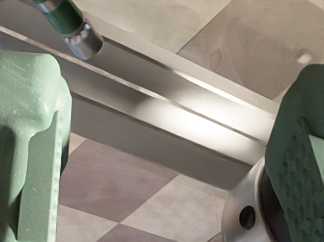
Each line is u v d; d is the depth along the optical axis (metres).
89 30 0.313
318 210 0.147
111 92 0.388
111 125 0.389
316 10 1.691
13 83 0.143
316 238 0.146
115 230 2.298
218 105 0.422
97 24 0.376
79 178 2.075
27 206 0.134
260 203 0.359
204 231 2.359
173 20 1.667
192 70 0.408
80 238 2.311
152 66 0.392
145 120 0.393
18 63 0.145
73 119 0.399
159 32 1.690
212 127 0.428
